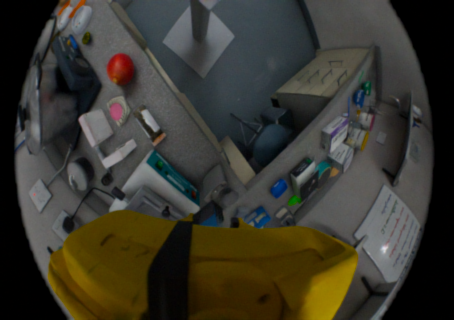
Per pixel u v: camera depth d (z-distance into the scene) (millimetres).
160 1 609
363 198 470
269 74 1163
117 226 54
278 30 965
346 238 438
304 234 78
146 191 235
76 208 211
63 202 164
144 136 303
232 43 950
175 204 312
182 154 359
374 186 433
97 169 286
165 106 289
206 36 863
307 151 521
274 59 1102
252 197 538
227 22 852
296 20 930
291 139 1292
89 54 152
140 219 72
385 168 397
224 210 523
